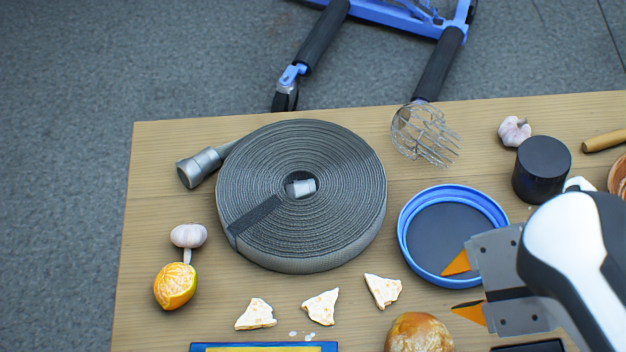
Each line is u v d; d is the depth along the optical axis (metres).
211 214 1.395
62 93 2.665
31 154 2.513
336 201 1.350
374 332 1.258
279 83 2.489
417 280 1.312
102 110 2.618
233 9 2.896
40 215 2.376
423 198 1.386
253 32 2.824
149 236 1.370
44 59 2.760
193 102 2.632
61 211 2.383
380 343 1.247
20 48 2.794
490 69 2.700
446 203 1.397
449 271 0.913
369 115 1.524
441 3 2.898
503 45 2.767
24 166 2.485
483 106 1.533
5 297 2.215
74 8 2.912
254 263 1.335
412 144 1.481
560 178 1.345
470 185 1.423
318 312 1.269
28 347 2.125
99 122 2.587
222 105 2.623
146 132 1.507
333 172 1.388
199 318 1.277
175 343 1.252
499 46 2.764
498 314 0.856
